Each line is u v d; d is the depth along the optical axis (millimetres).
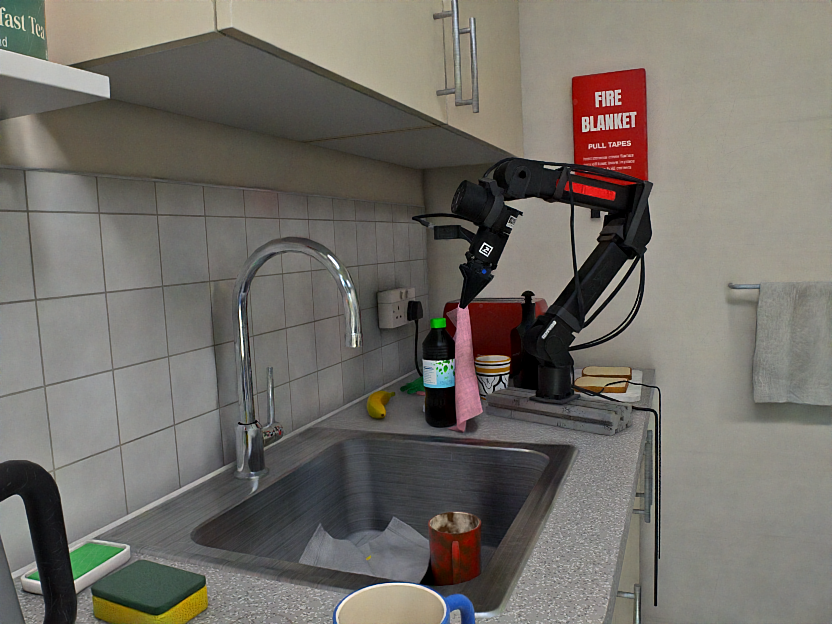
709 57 1546
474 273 1155
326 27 757
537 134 1722
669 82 1586
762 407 1584
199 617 607
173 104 886
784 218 1522
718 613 1673
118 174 849
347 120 1066
